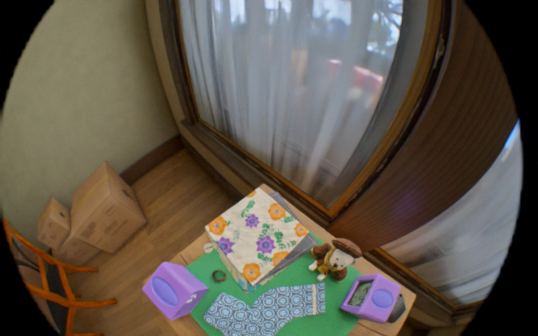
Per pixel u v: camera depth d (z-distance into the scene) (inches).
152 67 29.59
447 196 3.78
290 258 10.03
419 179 5.31
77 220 15.95
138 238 30.64
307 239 10.95
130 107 31.11
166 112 41.74
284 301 7.76
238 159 23.58
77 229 14.62
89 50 11.69
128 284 21.01
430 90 3.40
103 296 14.89
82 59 11.41
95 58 14.60
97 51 13.88
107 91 22.78
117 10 10.25
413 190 5.87
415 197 5.87
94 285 15.76
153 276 6.20
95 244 19.51
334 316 6.47
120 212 25.52
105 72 19.37
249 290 8.46
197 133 28.26
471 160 1.99
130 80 26.74
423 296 6.17
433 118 3.47
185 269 8.82
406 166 5.80
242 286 8.67
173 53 17.95
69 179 20.43
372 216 9.47
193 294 6.42
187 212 37.46
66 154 17.89
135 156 40.10
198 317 6.64
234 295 8.20
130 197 33.76
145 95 32.99
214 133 26.78
